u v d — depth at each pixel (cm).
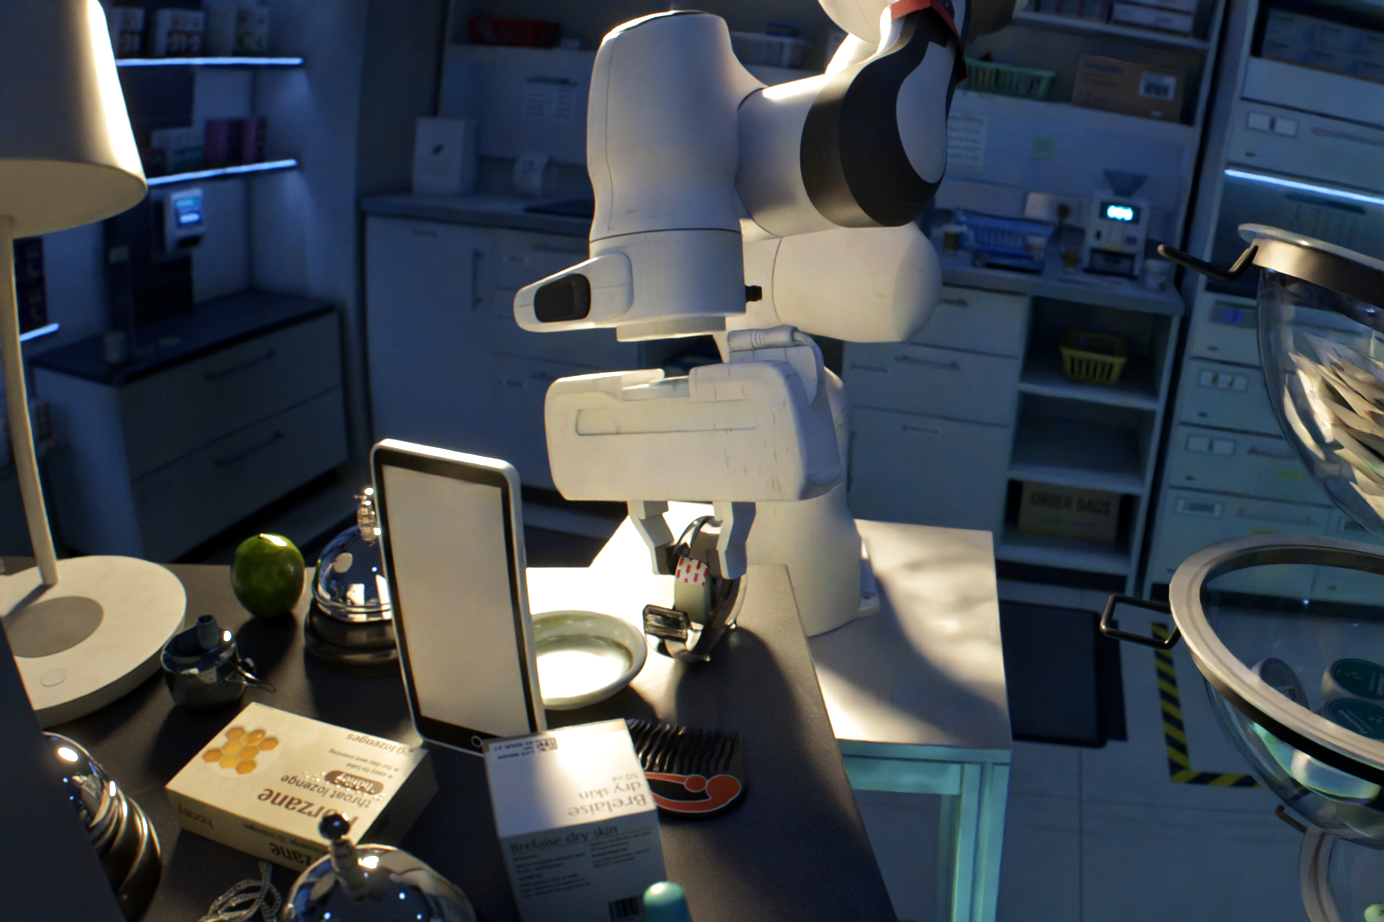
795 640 55.0
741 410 47.0
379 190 225.7
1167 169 309.5
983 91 275.1
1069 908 161.1
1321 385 58.3
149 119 152.3
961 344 256.2
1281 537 281.4
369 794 29.7
